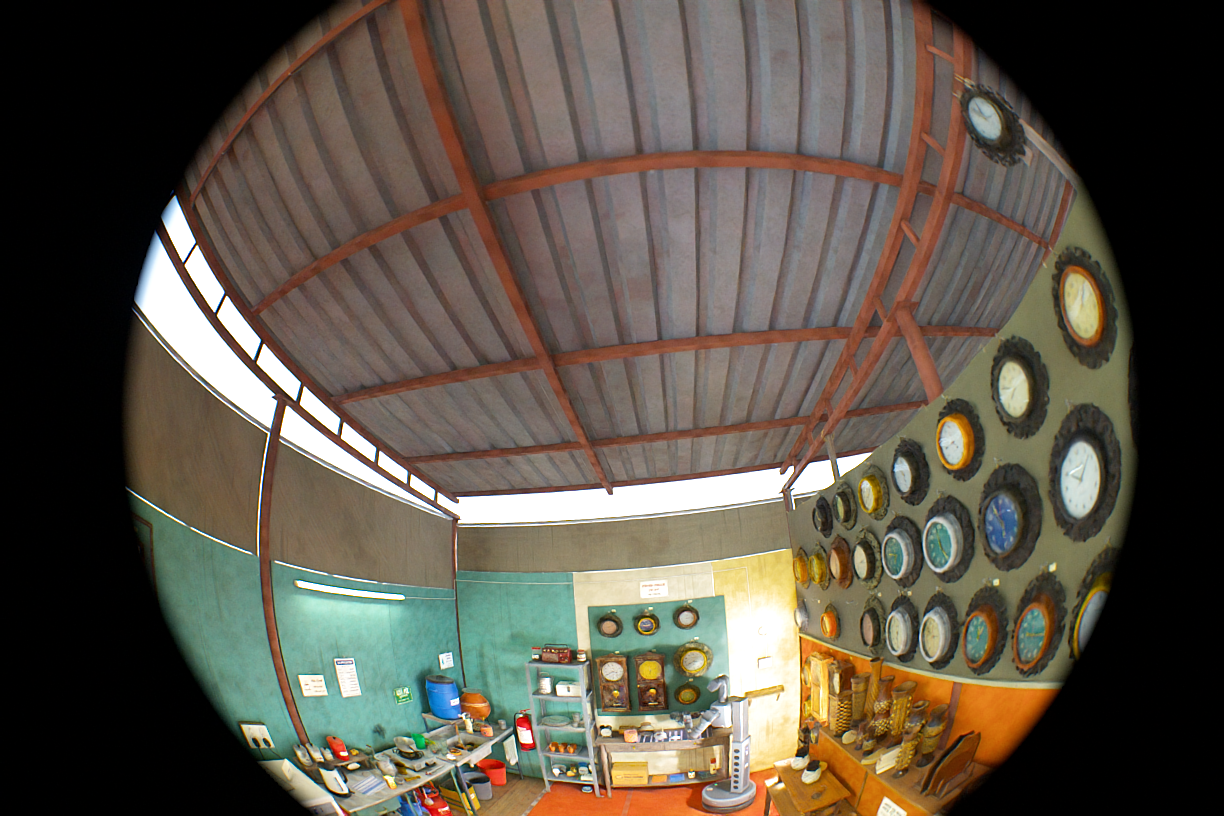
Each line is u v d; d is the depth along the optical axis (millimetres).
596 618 3110
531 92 833
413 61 582
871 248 1402
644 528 3436
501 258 1318
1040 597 373
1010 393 646
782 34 598
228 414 1068
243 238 850
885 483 1546
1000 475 715
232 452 1082
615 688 2789
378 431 2569
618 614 3109
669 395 2474
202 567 604
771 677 2701
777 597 3014
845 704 1278
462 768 2107
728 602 3059
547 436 2780
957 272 1444
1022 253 1110
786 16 516
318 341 1656
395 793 803
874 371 2276
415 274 1424
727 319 1842
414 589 2664
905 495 1293
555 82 812
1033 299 490
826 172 1055
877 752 811
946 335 1837
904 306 1299
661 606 3102
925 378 1198
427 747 1710
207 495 810
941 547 1001
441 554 3283
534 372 2144
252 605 921
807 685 2284
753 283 1648
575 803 1891
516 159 1057
